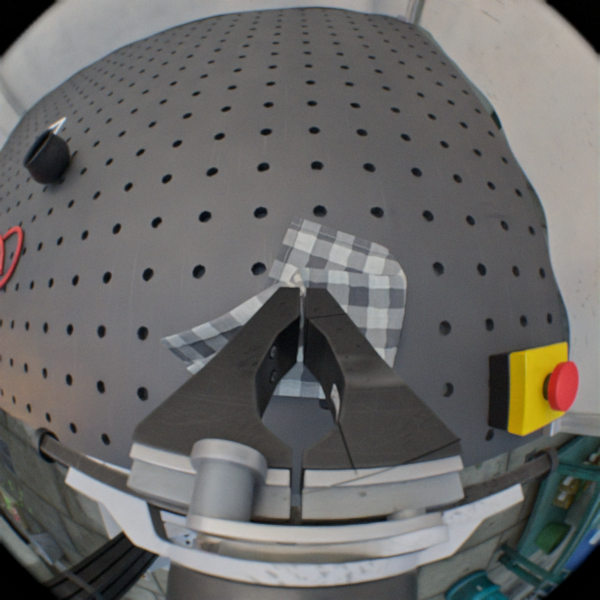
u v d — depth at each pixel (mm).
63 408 194
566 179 186
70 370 204
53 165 225
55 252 233
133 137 267
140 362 208
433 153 256
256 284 223
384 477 53
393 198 241
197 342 150
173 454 55
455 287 222
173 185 246
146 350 210
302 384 204
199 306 219
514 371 168
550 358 154
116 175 253
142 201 242
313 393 203
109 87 313
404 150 255
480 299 220
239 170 248
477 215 239
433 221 236
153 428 59
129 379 204
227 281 223
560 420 172
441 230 234
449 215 238
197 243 231
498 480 51
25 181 270
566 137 154
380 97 277
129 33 344
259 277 224
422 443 59
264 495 51
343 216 236
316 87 280
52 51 210
